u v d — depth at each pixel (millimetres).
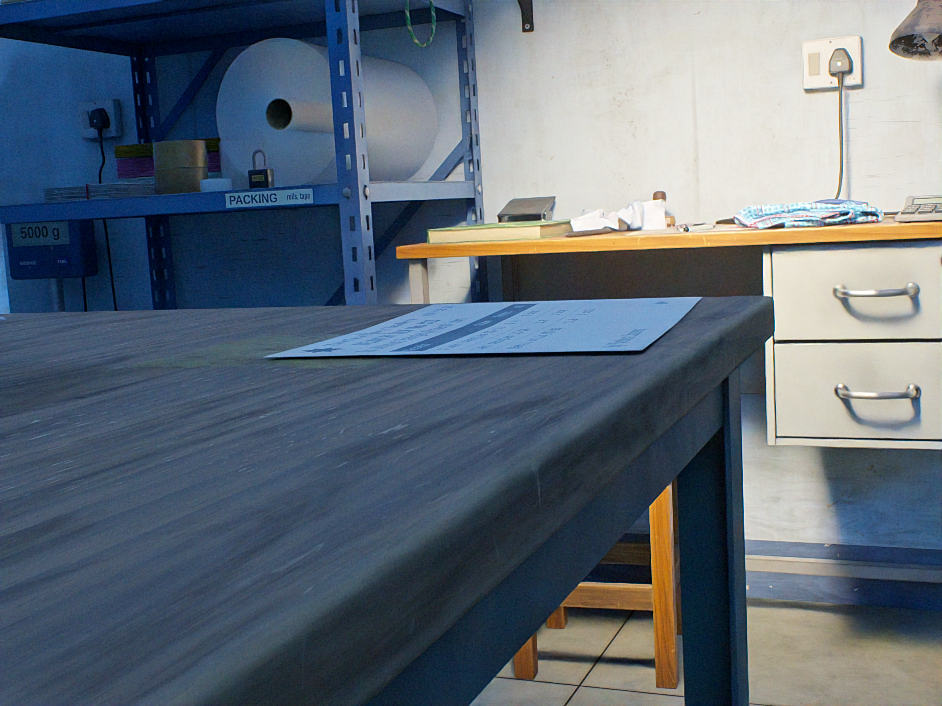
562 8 2335
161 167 2126
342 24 1884
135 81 2669
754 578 2349
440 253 1941
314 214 2606
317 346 447
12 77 2864
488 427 271
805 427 1777
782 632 2162
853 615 2227
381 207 2543
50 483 238
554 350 390
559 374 347
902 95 2125
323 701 155
